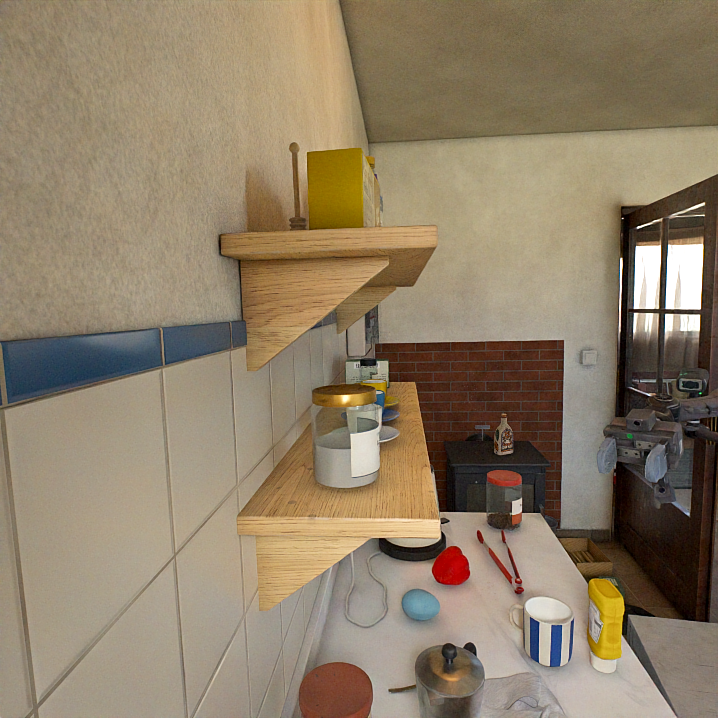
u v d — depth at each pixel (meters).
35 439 0.239
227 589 0.495
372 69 2.061
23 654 0.228
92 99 0.294
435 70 2.083
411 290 3.072
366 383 1.048
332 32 1.403
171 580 0.377
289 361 0.786
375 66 2.036
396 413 0.942
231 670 0.501
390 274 0.860
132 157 0.338
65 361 0.259
